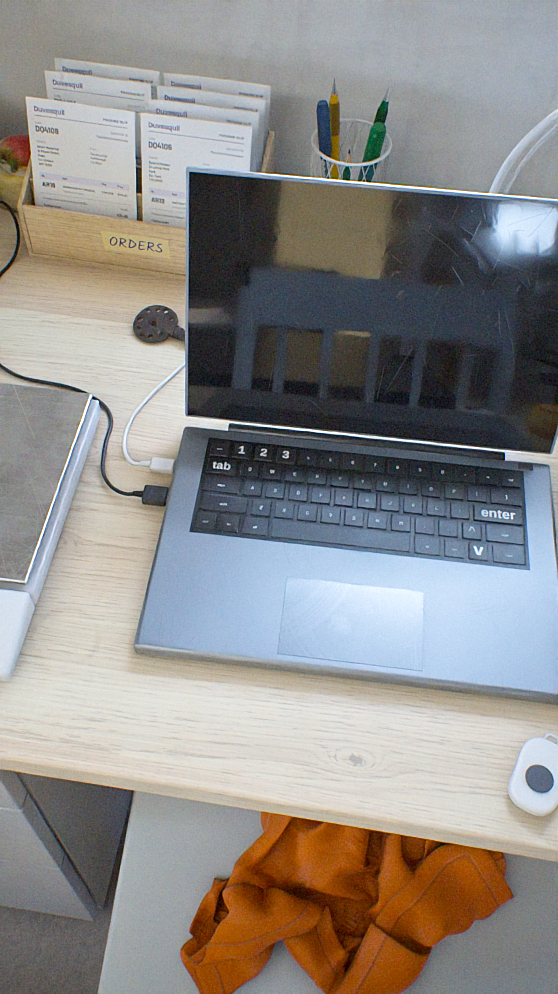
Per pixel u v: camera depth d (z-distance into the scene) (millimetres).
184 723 623
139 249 881
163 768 603
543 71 872
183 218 868
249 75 920
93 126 830
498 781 604
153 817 861
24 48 936
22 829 840
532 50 858
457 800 596
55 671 644
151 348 843
